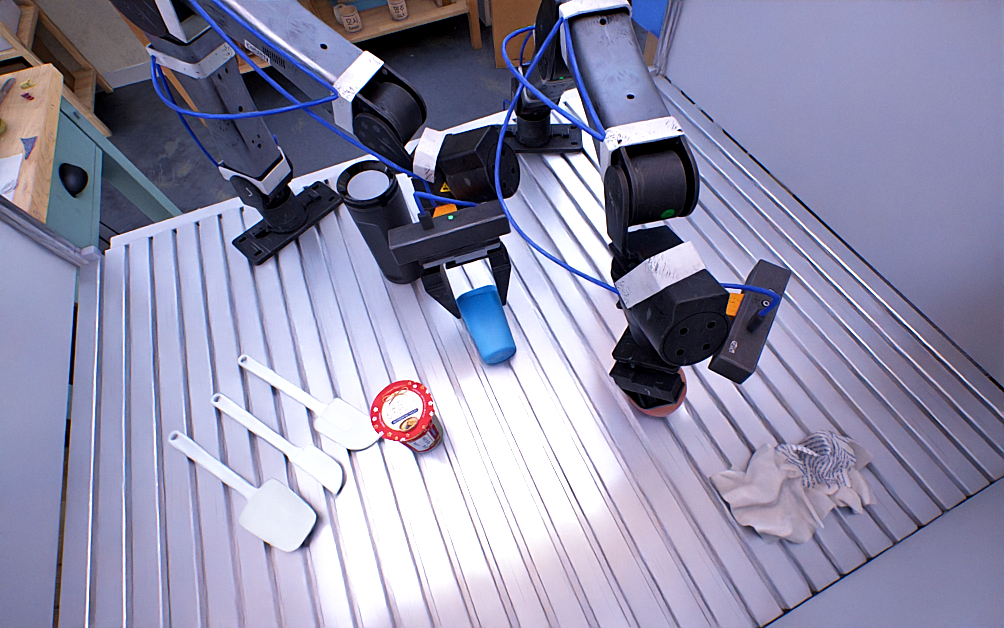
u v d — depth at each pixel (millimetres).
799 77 671
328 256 743
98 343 664
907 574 410
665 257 337
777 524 499
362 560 505
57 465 563
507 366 632
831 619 402
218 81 499
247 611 484
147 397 614
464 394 601
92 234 970
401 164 462
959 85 502
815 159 699
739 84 777
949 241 572
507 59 407
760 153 792
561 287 682
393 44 2361
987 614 294
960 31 484
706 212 760
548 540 509
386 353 649
